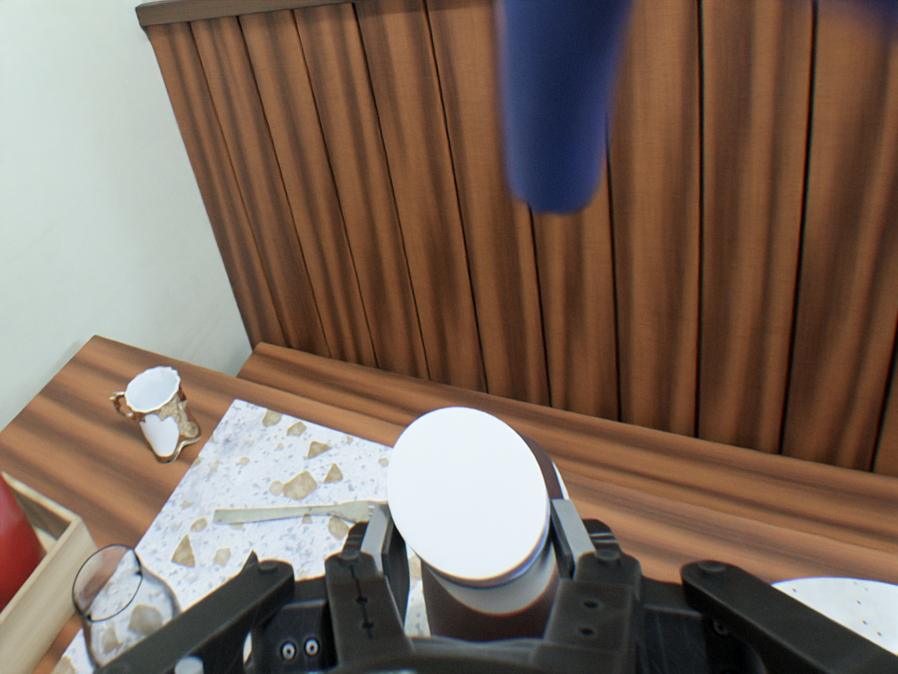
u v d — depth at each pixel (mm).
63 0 907
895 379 646
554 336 868
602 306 809
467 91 787
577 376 875
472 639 190
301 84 922
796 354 696
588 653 85
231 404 708
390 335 1042
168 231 1078
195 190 1141
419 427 170
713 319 733
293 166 998
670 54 644
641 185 717
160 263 1060
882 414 671
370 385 1036
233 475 621
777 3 574
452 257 906
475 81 776
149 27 1039
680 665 109
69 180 907
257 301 1191
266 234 1098
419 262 943
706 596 107
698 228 712
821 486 693
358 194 952
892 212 588
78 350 911
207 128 1066
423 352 1021
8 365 815
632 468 786
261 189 1058
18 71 842
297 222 1046
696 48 629
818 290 656
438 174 860
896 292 613
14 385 821
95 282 942
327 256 1042
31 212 852
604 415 877
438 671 60
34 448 725
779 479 716
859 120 575
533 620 182
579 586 108
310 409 672
